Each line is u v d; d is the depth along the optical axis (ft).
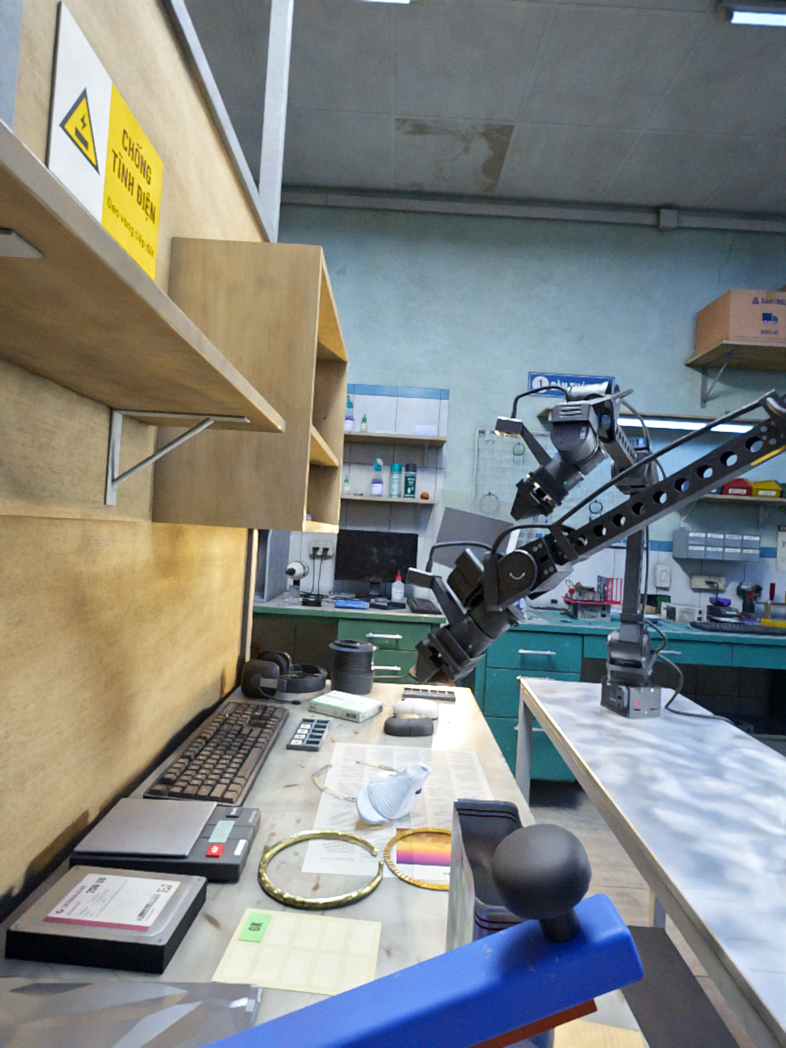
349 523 10.647
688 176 9.878
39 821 2.112
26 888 2.057
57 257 0.999
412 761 3.319
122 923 1.732
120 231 2.417
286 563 10.148
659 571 10.523
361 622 8.342
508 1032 0.762
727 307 9.657
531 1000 0.741
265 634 10.585
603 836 7.726
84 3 2.087
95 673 2.458
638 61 7.609
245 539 4.852
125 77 2.410
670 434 10.705
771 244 10.813
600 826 7.997
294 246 2.978
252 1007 1.529
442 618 8.301
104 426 2.309
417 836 2.494
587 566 10.631
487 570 2.543
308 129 9.279
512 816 1.520
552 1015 0.763
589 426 2.677
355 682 4.590
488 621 2.600
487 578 2.540
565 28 7.187
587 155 9.500
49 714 2.135
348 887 2.109
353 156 9.880
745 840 2.402
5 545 1.835
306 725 3.710
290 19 5.135
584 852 0.775
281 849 2.332
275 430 2.647
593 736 3.601
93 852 2.083
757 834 2.460
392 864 2.256
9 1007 1.480
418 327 10.755
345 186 10.752
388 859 2.288
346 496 9.938
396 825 2.578
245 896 2.023
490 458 10.686
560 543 2.382
